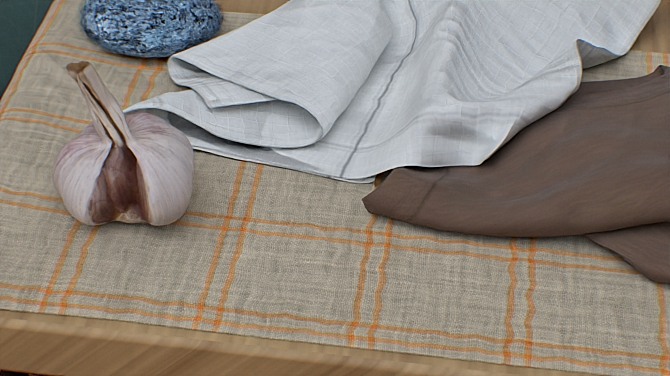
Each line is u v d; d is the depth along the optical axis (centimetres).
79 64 68.2
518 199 71.2
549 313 67.6
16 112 77.0
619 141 72.7
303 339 65.7
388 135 75.9
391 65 81.7
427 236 71.4
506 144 74.8
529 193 71.7
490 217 70.5
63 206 71.9
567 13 83.3
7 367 67.1
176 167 68.7
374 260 69.9
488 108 74.0
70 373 66.9
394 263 69.8
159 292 67.6
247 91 77.3
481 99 77.7
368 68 79.6
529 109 73.9
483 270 69.7
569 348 65.9
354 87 78.2
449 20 79.4
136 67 81.2
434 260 70.1
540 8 83.0
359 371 65.1
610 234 70.6
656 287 69.3
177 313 66.6
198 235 70.8
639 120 74.9
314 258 69.8
